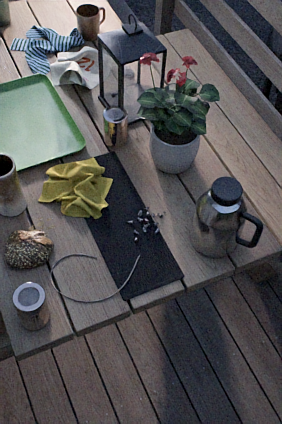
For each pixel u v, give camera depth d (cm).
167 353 190.4
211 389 182.9
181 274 124.3
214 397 181.3
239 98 207.2
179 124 122.5
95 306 118.7
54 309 117.8
